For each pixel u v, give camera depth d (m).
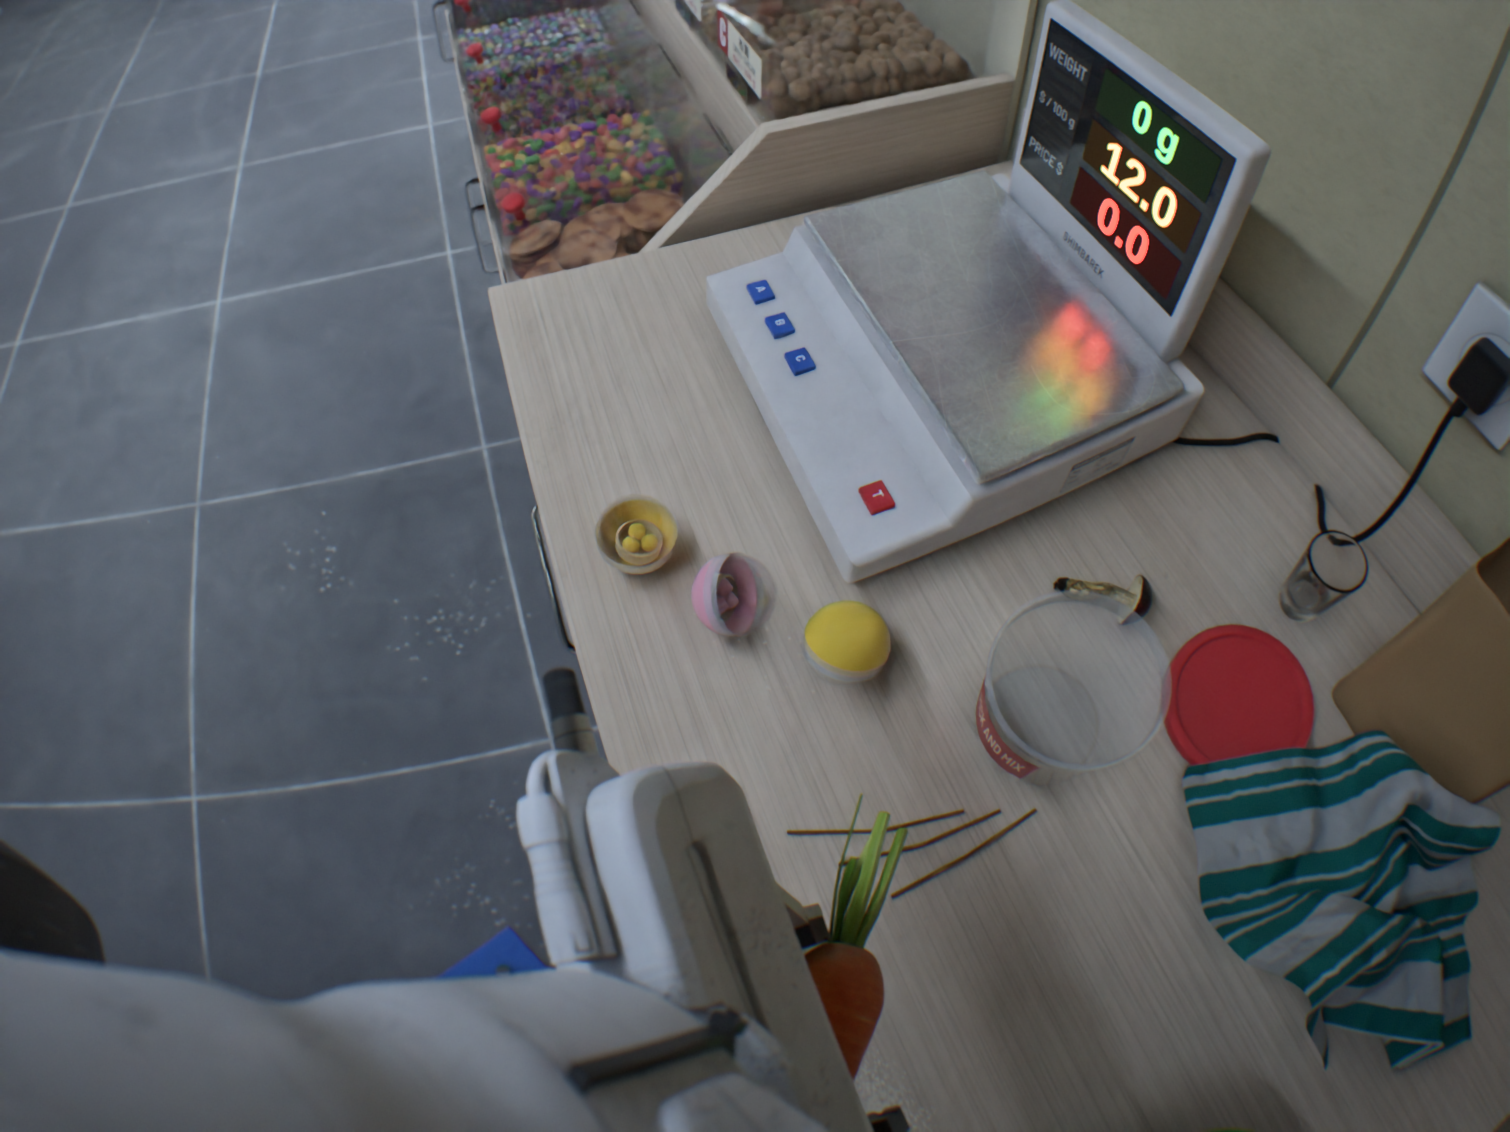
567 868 0.160
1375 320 0.493
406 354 1.843
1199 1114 0.213
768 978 0.162
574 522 0.582
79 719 1.097
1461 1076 0.158
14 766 0.995
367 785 1.078
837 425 0.588
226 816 1.005
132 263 2.102
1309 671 0.423
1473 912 0.246
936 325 0.605
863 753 0.435
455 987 0.102
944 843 0.383
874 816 0.402
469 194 1.368
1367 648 0.424
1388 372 0.484
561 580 0.544
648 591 0.536
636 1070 0.088
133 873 0.894
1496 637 0.284
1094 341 0.580
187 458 1.591
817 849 0.388
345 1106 0.057
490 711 1.196
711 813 0.203
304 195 2.331
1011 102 0.894
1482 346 0.382
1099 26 0.591
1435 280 0.439
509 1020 0.093
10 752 1.015
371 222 2.225
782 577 0.540
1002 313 0.610
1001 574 0.526
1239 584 0.489
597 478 0.613
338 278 2.049
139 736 1.093
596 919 0.154
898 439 0.571
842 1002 0.187
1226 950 0.291
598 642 0.506
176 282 2.040
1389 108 0.461
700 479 0.609
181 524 1.458
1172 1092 0.230
